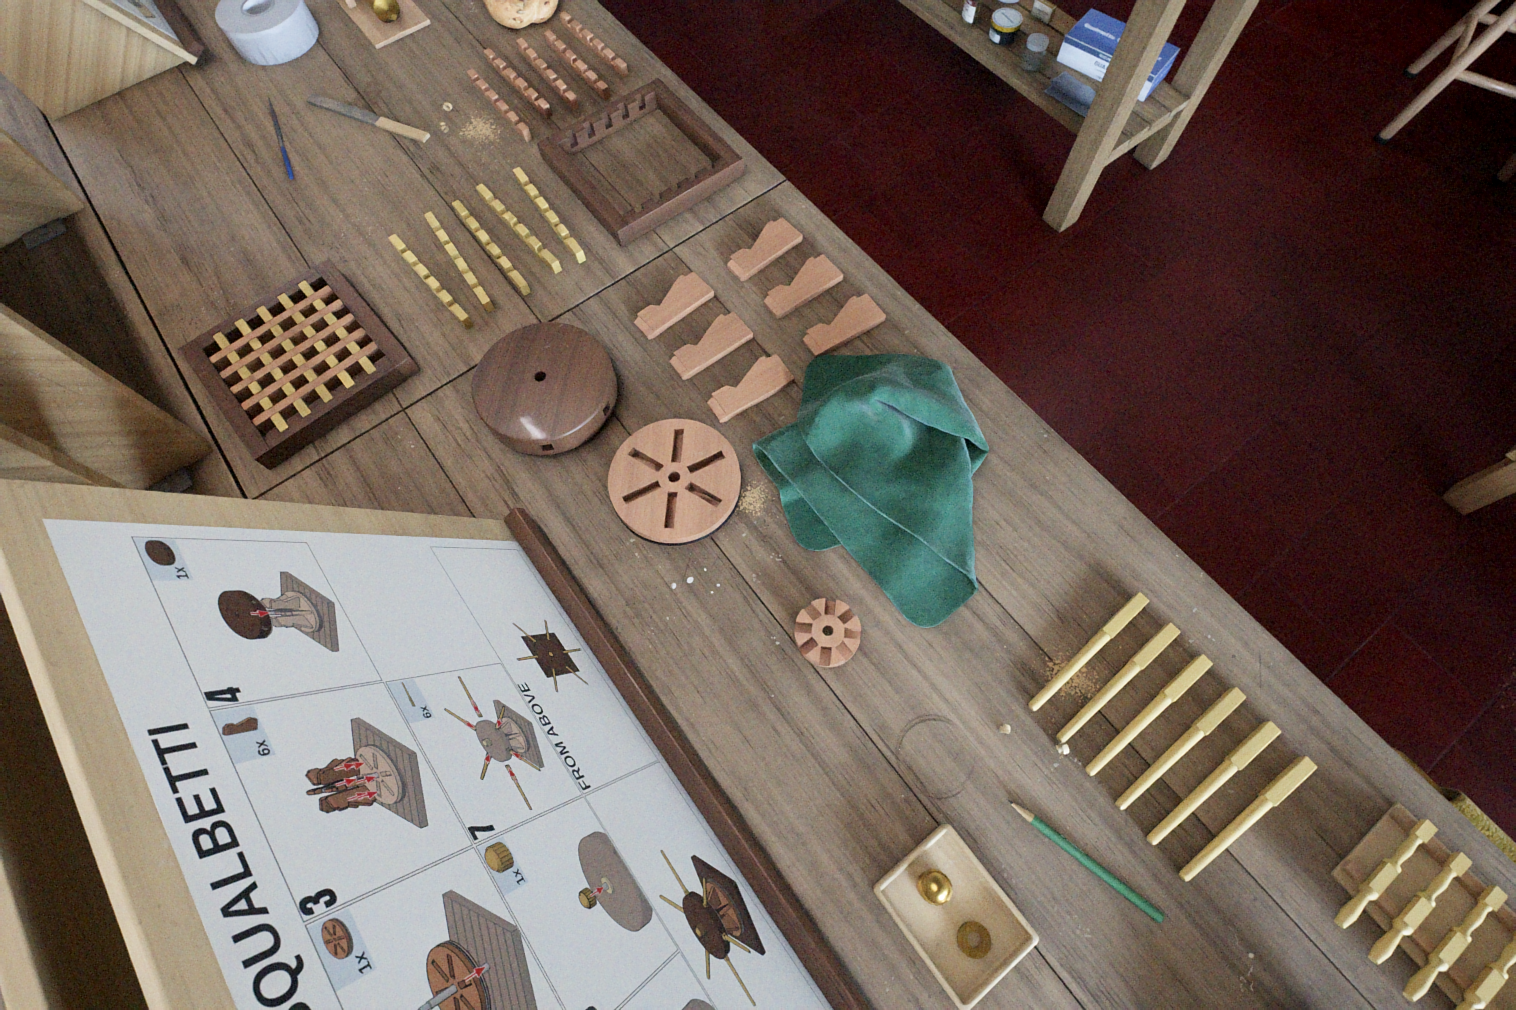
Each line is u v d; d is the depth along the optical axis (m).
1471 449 1.510
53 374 0.531
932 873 0.501
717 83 1.987
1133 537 0.611
